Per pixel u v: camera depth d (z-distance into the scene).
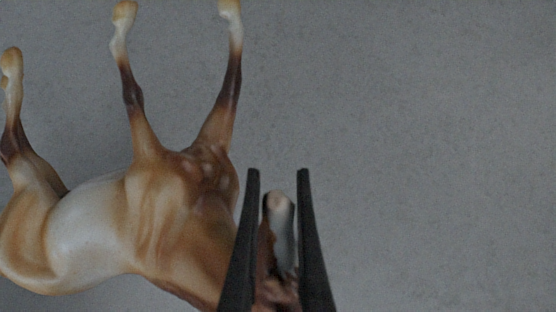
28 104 0.400
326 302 0.184
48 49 0.415
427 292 0.367
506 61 0.424
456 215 0.384
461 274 0.371
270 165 0.392
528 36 0.432
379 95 0.412
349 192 0.387
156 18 0.426
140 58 0.415
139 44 0.419
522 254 0.377
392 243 0.377
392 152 0.398
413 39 0.428
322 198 0.385
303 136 0.399
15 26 0.420
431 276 0.370
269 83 0.412
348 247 0.375
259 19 0.429
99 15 0.426
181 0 0.432
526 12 0.439
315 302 0.184
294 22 0.429
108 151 0.391
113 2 0.430
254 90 0.410
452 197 0.388
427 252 0.375
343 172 0.392
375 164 0.394
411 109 0.409
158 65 0.414
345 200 0.385
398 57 0.422
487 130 0.405
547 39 0.432
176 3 0.431
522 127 0.407
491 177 0.394
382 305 0.363
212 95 0.407
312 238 0.207
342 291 0.365
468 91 0.415
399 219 0.382
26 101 0.401
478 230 0.381
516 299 0.367
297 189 0.231
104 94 0.405
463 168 0.395
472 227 0.382
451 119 0.407
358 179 0.390
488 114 0.410
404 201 0.386
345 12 0.434
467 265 0.374
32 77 0.407
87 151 0.391
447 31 0.431
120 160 0.389
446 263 0.373
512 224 0.384
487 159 0.398
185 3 0.431
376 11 0.435
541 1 0.443
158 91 0.407
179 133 0.397
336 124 0.403
